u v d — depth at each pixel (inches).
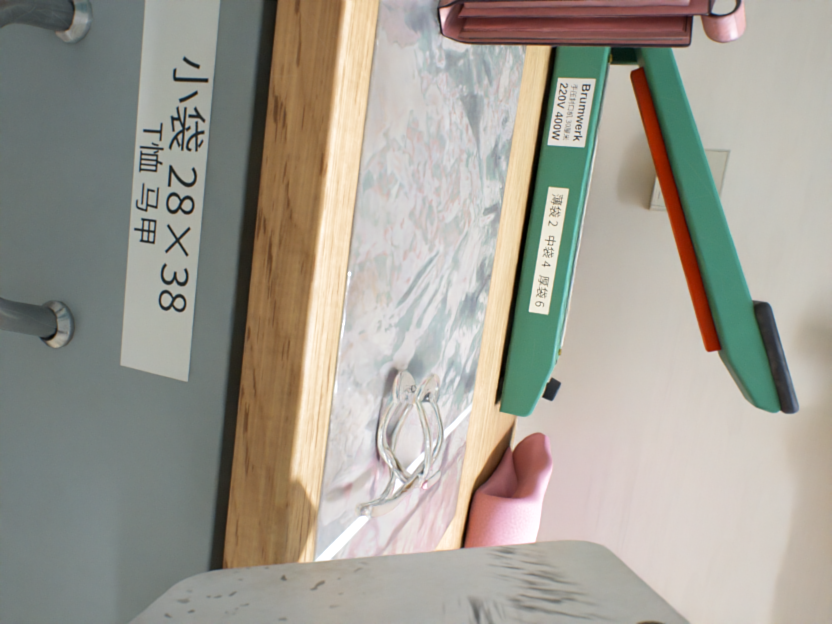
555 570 3.44
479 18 9.35
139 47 8.29
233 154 7.87
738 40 29.10
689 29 8.32
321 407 7.45
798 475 29.66
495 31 9.11
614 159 31.55
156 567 8.95
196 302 8.29
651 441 32.01
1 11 7.49
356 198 7.37
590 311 32.60
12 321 8.35
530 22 8.99
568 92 21.31
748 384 20.66
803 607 30.05
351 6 6.41
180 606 3.40
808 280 28.85
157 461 8.77
